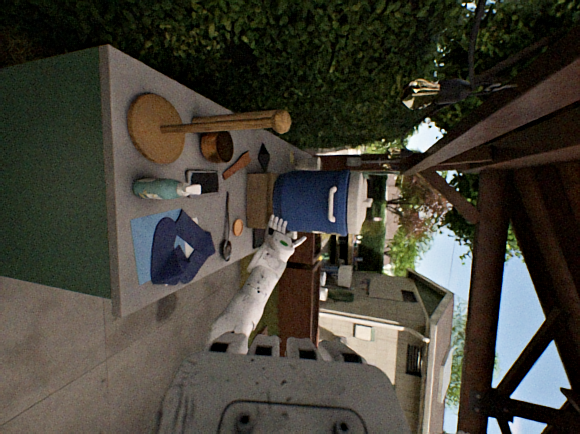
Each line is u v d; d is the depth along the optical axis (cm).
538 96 35.7
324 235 776.9
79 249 61.2
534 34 436.6
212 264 90.9
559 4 416.4
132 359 163.3
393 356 556.6
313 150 373.4
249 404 8.1
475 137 62.9
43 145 62.1
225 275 261.9
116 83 54.8
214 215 90.6
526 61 460.2
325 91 155.9
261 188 110.1
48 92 59.9
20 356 110.6
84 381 136.1
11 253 70.4
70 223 61.4
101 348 143.9
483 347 202.4
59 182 61.4
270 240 86.2
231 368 9.3
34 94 61.6
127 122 57.5
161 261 68.0
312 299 386.7
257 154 120.4
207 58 117.7
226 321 57.1
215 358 9.7
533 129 116.4
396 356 554.8
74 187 59.8
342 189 97.8
